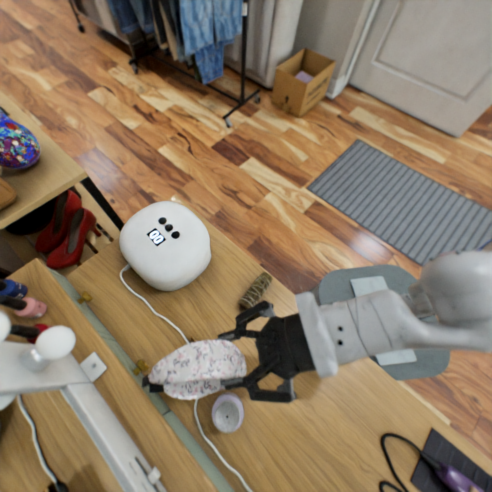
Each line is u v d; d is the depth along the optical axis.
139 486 0.328
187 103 2.121
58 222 0.879
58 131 1.956
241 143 1.915
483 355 1.266
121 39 2.322
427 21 1.677
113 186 1.723
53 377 0.354
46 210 0.864
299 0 1.768
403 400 0.518
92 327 0.475
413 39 1.772
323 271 1.457
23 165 0.569
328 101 2.144
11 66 2.306
